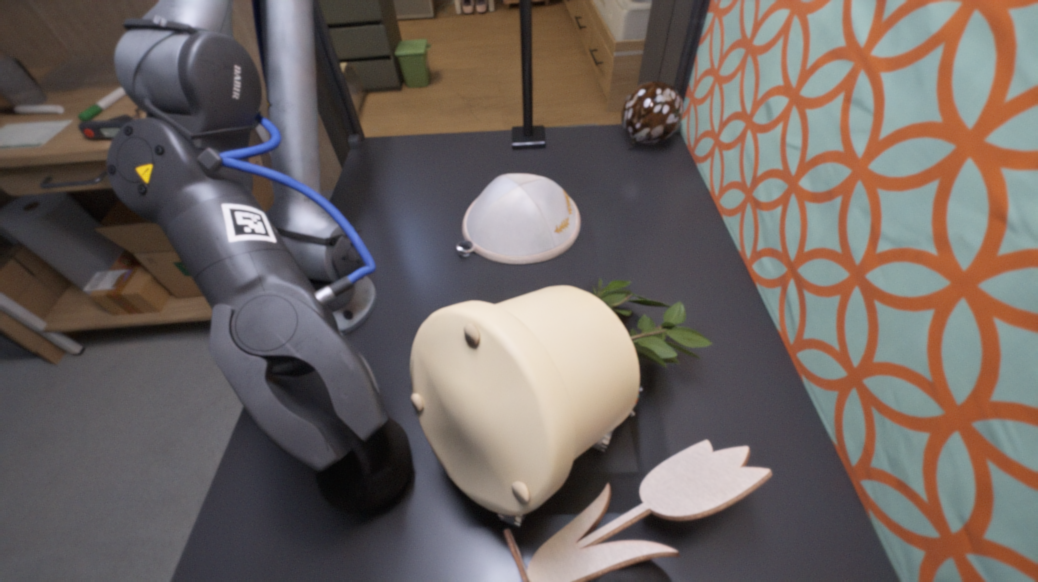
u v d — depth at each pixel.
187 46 0.292
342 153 1.402
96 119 0.941
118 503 1.126
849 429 0.389
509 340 0.253
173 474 1.167
